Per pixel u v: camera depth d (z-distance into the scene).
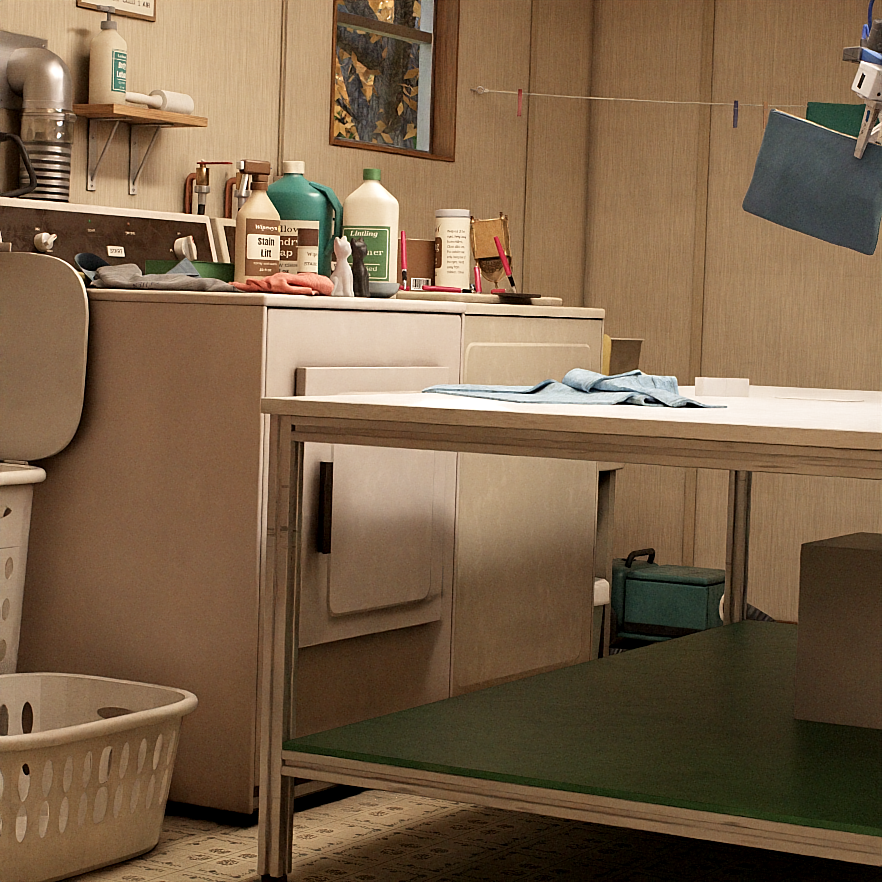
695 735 3.660
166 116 4.764
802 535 6.422
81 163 4.738
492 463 4.716
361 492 4.110
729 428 3.100
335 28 5.517
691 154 6.557
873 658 3.770
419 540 4.296
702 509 6.576
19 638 4.160
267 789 3.510
